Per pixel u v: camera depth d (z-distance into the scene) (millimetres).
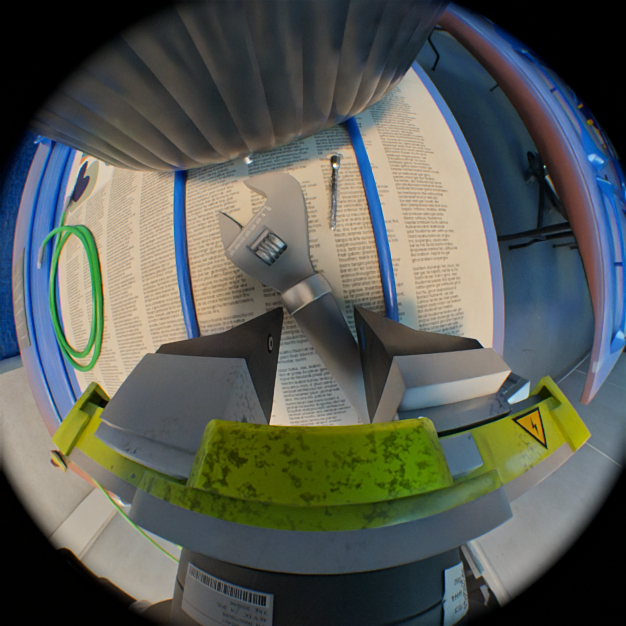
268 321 86
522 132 677
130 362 124
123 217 109
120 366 124
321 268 115
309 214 111
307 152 106
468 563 76
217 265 115
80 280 114
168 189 107
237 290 117
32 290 114
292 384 124
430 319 119
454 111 709
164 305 118
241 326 80
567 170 119
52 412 141
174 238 106
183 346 61
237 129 52
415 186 108
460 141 101
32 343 125
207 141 54
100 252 112
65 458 137
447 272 115
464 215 110
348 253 114
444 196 108
